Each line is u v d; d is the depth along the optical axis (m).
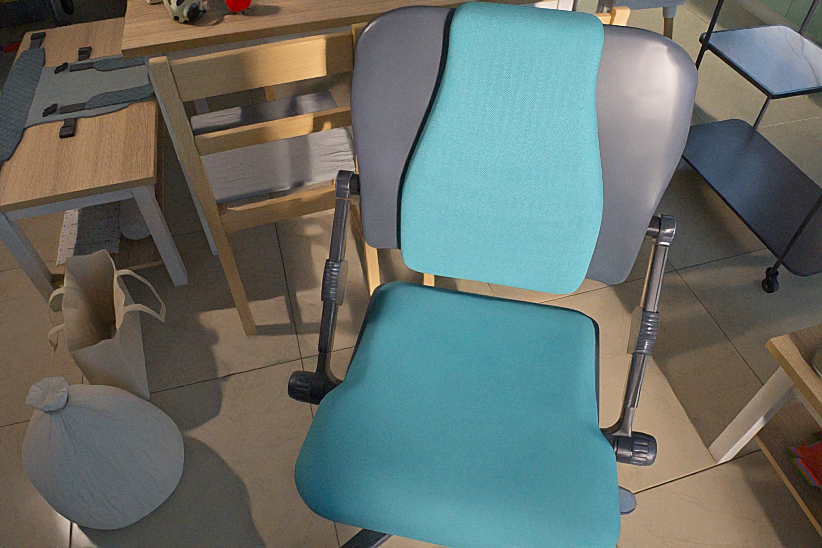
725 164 2.005
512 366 0.927
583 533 0.760
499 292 1.773
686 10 3.106
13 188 1.416
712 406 1.510
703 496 1.351
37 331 1.675
